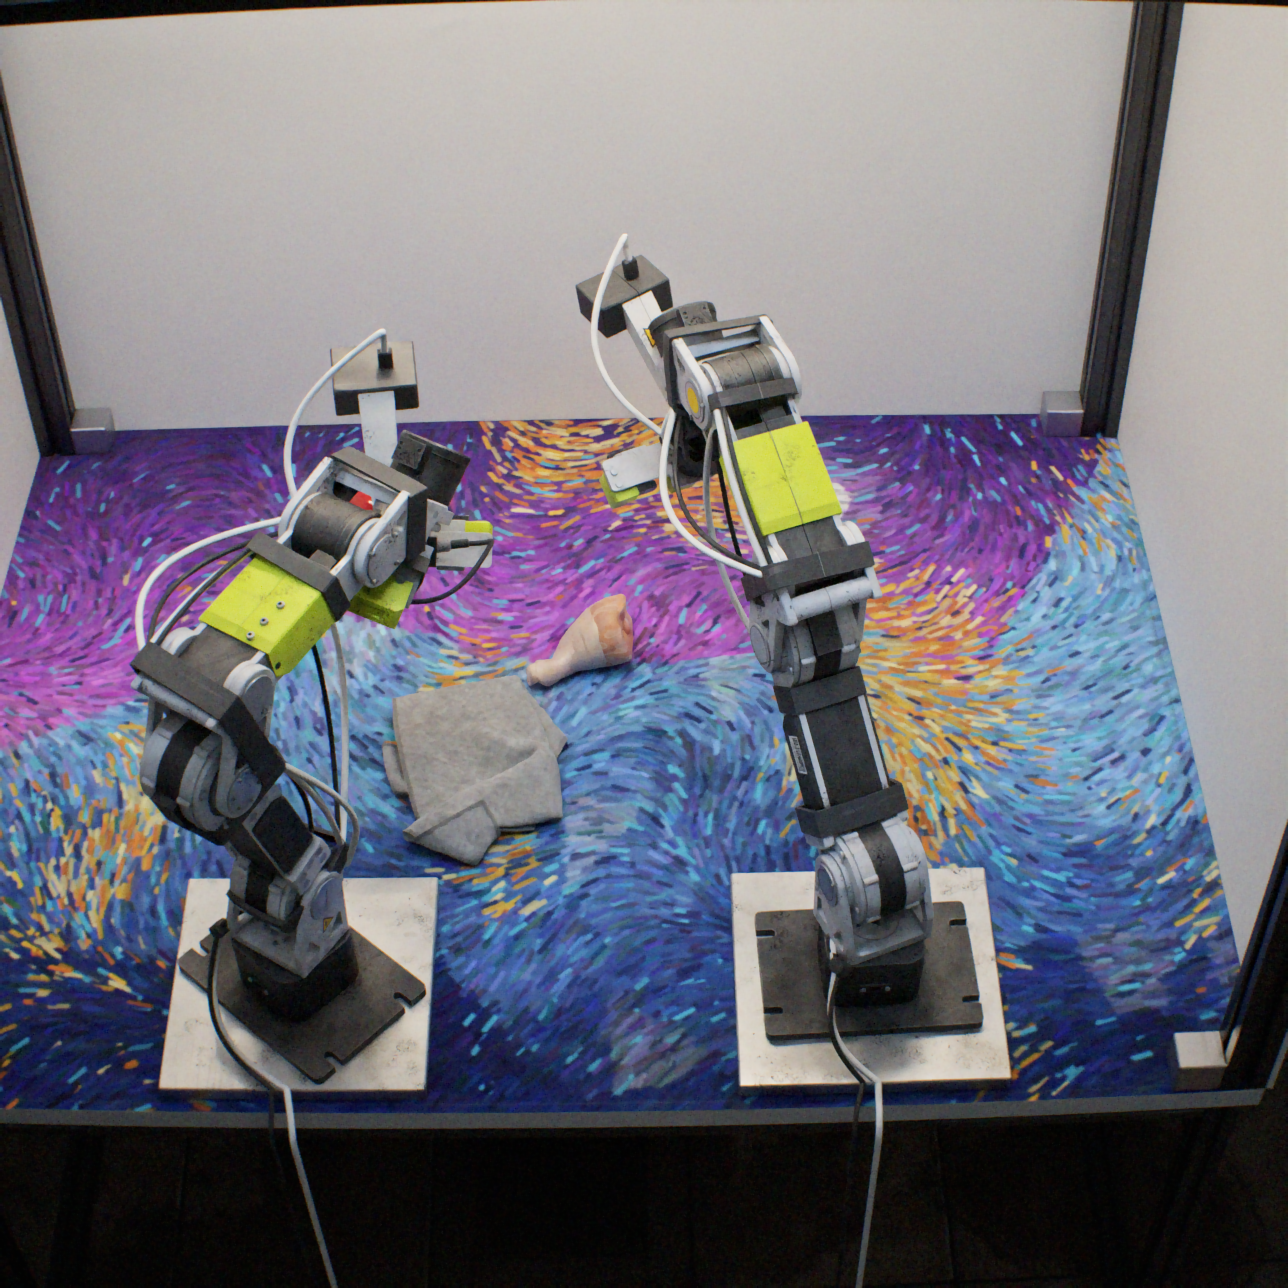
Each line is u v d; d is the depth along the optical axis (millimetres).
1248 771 1832
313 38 2015
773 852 1950
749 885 1904
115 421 2346
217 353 2284
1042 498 2276
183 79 2041
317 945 1749
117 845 1952
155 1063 1789
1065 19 2018
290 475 1705
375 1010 1800
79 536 2239
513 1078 1784
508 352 2296
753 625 1720
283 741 2041
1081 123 2103
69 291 2218
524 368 2312
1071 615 2157
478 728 2016
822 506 1672
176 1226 2495
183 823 1559
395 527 1617
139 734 2047
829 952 1765
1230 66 1814
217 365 2296
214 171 2119
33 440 2301
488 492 2282
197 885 1901
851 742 1734
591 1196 2531
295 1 1042
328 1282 2447
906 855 1720
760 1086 1761
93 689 2087
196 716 1504
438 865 1939
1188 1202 1937
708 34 2026
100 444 2320
